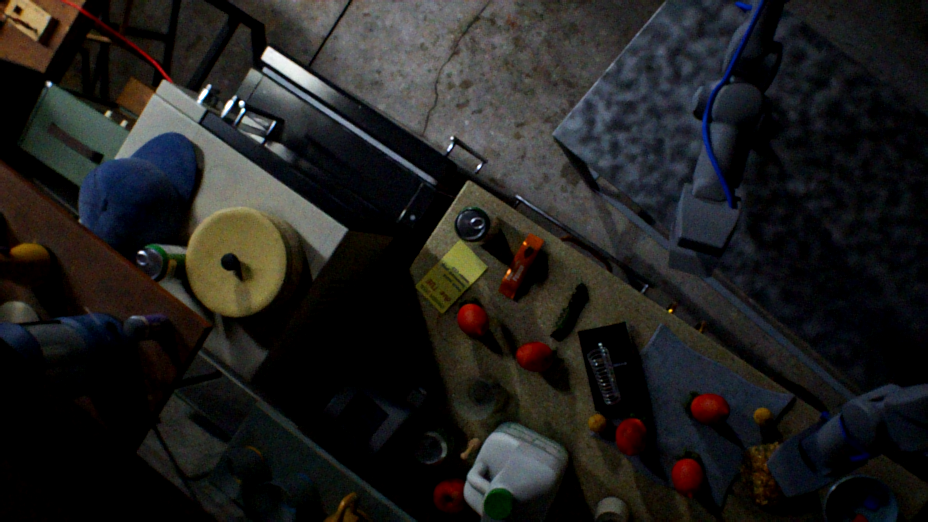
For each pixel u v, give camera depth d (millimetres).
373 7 2522
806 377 2239
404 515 1162
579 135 1468
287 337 1415
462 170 1661
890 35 2199
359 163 1639
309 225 1372
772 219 1395
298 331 1447
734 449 1420
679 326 1444
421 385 1495
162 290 1049
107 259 1060
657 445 1449
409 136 1623
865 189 1362
